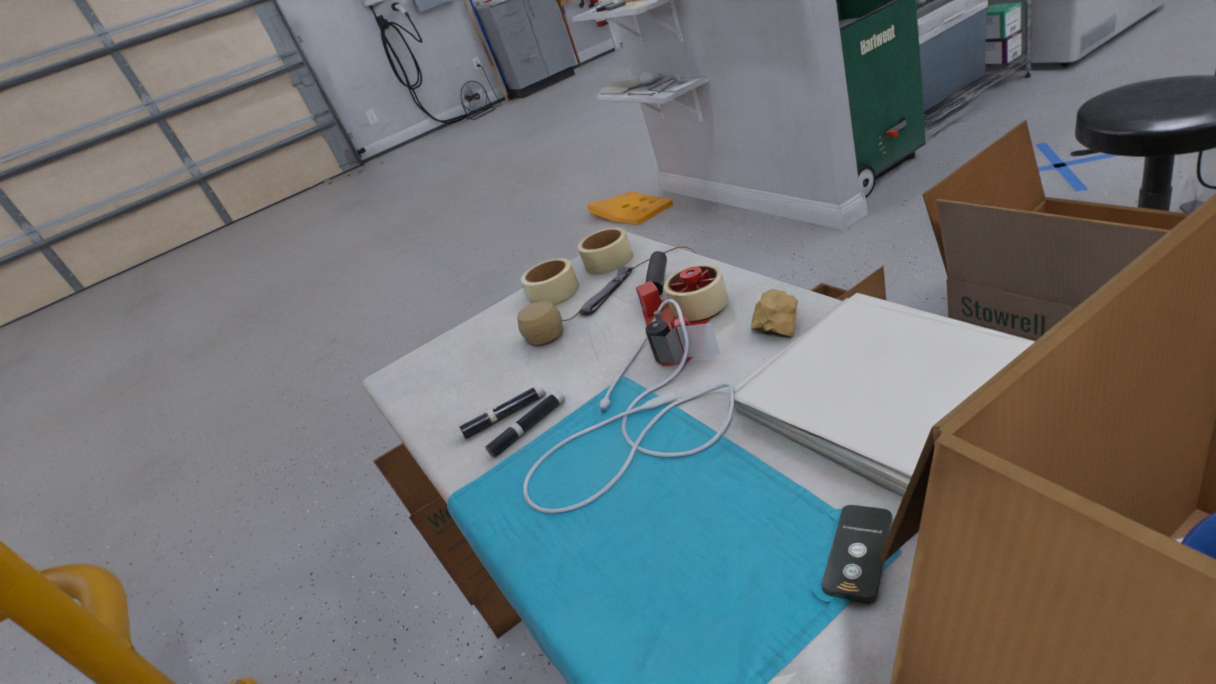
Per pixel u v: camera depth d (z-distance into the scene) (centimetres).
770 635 60.9
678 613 65.4
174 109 560.1
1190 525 57.7
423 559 190.8
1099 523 25.8
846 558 64.1
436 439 101.6
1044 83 339.6
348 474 235.6
